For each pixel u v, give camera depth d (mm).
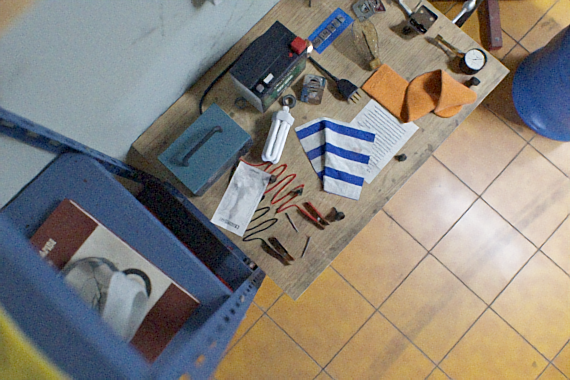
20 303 244
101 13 503
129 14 542
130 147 830
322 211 802
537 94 1471
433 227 1547
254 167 813
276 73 727
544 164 1578
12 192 632
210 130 718
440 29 849
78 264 601
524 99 1563
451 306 1512
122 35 562
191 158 744
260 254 792
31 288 245
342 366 1485
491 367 1486
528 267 1530
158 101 778
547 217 1553
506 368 1486
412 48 844
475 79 812
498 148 1585
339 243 795
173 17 621
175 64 727
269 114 826
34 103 528
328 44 844
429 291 1518
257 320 1507
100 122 678
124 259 605
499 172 1574
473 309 1511
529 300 1515
